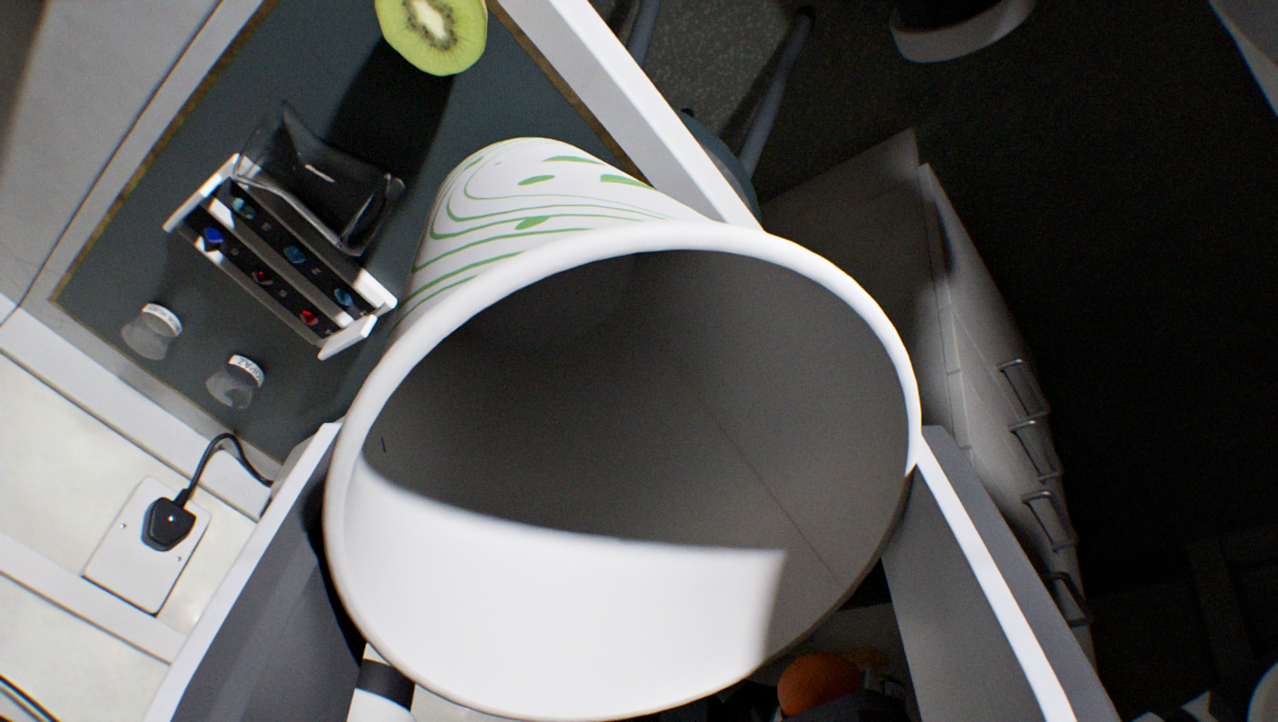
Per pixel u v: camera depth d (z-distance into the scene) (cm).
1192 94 112.5
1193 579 189.4
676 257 16.7
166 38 43.3
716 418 15.1
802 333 12.0
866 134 130.1
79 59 45.3
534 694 11.4
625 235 7.8
